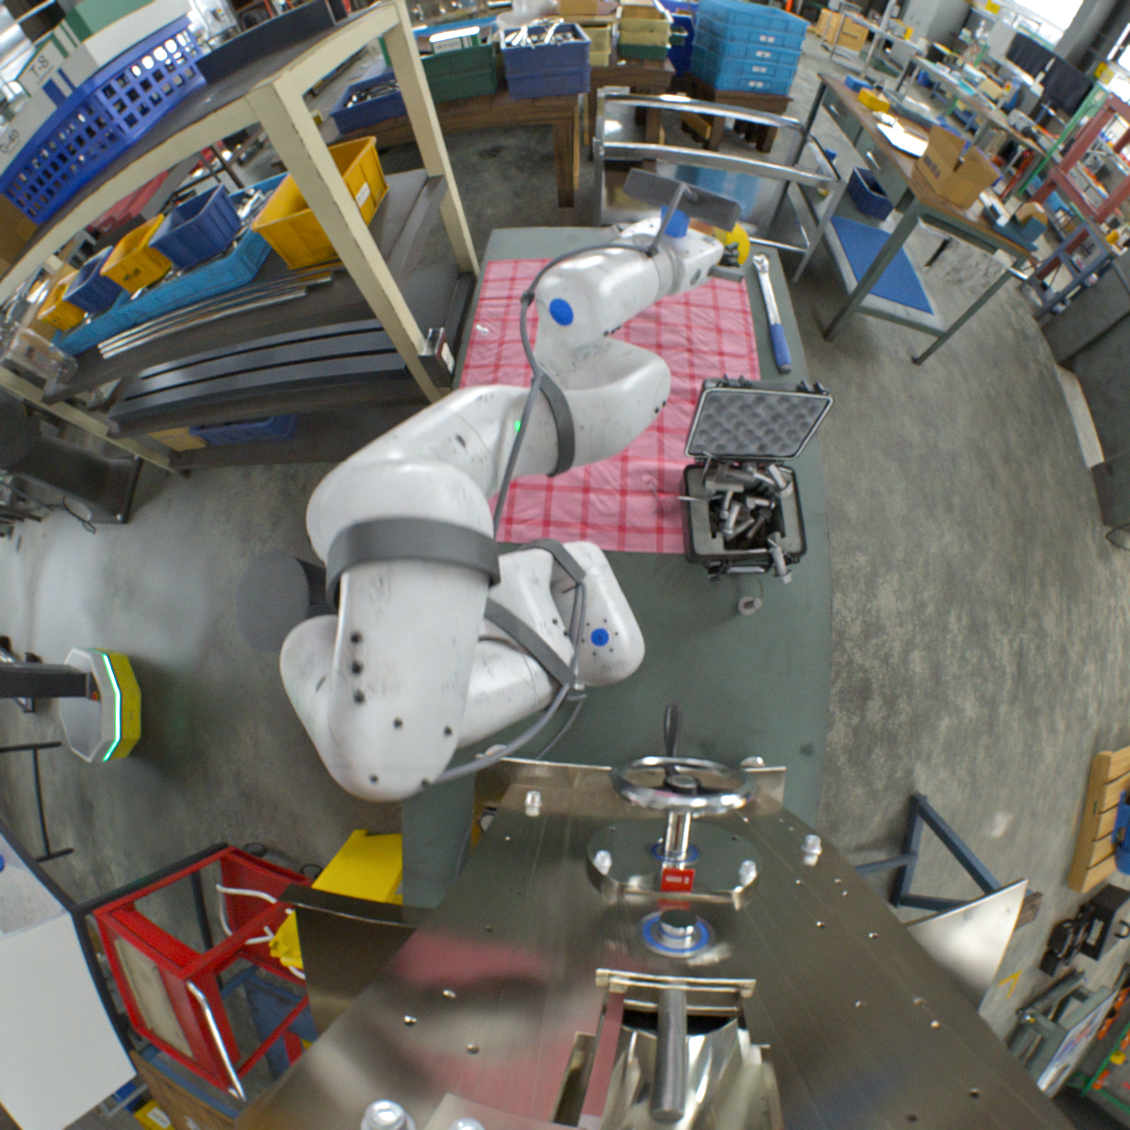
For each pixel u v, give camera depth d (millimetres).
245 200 660
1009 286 1666
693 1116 156
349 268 563
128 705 1268
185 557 1504
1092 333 1171
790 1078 104
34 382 1286
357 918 278
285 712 1355
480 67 1083
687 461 812
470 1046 140
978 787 1149
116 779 1300
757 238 1453
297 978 956
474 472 276
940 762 1193
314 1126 62
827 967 191
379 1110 80
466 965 213
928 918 568
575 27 1021
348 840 1191
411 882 673
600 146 1120
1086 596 1253
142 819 1259
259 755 1323
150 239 533
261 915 817
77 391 756
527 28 1032
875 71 2141
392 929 307
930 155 710
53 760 1317
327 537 204
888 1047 102
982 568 1331
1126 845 720
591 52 1191
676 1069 126
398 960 205
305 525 1495
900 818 1164
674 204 289
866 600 1341
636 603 765
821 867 343
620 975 208
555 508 806
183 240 563
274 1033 661
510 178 1877
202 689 1382
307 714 207
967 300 1625
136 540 1544
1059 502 1361
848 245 1382
